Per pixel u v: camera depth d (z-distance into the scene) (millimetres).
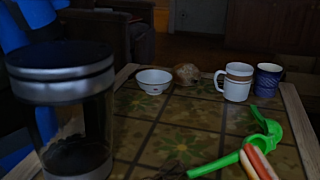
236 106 730
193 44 3483
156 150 553
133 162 519
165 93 789
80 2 2334
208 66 2777
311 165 524
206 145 573
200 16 3726
